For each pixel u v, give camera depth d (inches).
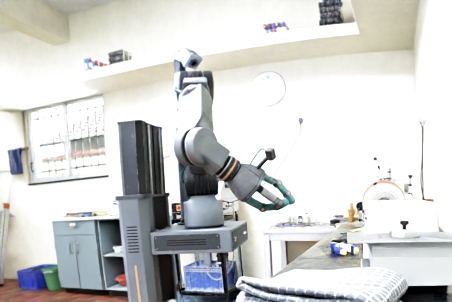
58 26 138.05
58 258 143.41
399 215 26.91
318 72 122.61
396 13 87.81
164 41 133.82
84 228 137.03
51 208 162.12
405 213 26.85
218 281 125.30
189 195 51.75
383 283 16.60
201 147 30.50
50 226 164.18
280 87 125.83
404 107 118.09
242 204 138.08
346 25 101.63
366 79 119.29
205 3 127.22
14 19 121.44
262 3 122.40
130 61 120.30
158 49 135.02
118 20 136.90
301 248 135.62
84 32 141.67
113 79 129.04
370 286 16.34
